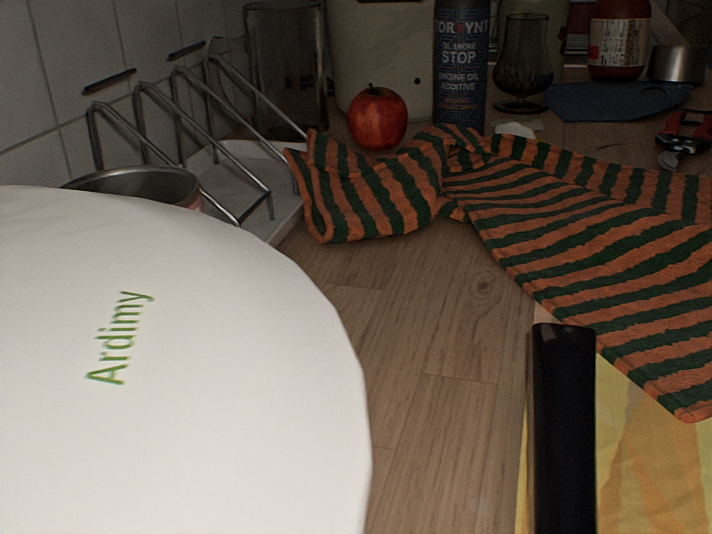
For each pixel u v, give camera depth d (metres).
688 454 0.304
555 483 0.256
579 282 0.437
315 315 0.152
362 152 0.699
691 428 0.319
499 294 0.437
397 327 0.407
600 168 0.617
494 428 0.326
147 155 0.545
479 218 0.501
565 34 0.911
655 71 0.897
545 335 0.326
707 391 0.336
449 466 0.305
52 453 0.099
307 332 0.143
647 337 0.380
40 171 0.491
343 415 0.123
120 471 0.097
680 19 1.828
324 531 0.100
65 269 0.149
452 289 0.445
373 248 0.502
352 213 0.524
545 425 0.281
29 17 0.464
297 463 0.108
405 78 0.758
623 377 0.356
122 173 0.360
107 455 0.099
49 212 0.182
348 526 0.102
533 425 0.287
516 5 0.884
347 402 0.127
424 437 0.322
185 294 0.141
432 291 0.444
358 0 0.693
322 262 0.486
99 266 0.151
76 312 0.133
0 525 0.087
